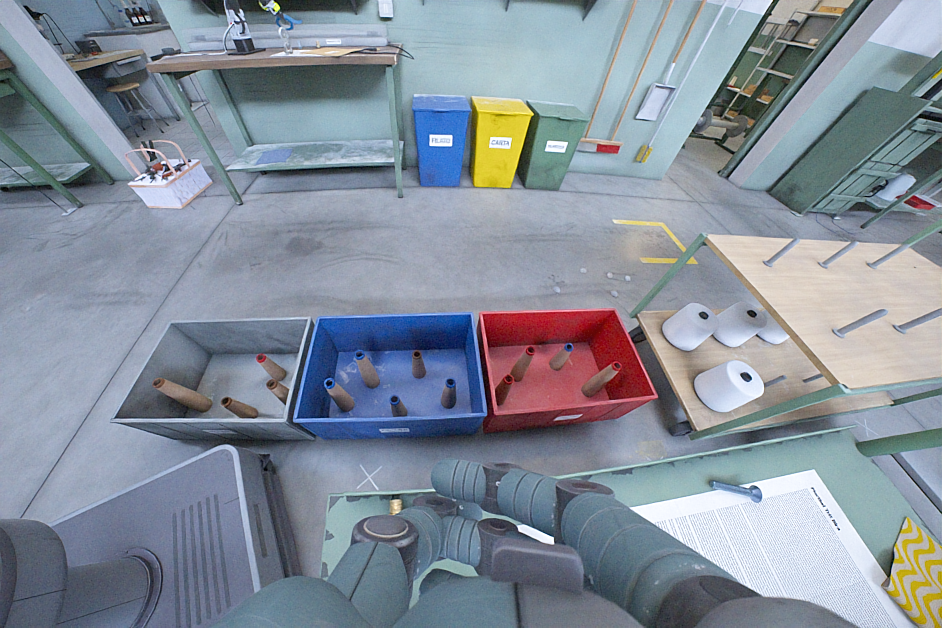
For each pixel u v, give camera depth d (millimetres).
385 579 94
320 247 1680
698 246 892
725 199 2494
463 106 1739
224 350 1167
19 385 1035
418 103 1739
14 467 851
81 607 404
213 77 1694
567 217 2024
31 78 1532
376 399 1121
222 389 1094
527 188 2248
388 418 821
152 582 530
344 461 979
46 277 1432
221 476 684
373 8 1514
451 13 1564
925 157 2425
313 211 1916
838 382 536
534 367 1246
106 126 1918
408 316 1057
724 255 800
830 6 3035
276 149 2009
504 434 1073
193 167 1954
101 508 609
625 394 1056
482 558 144
